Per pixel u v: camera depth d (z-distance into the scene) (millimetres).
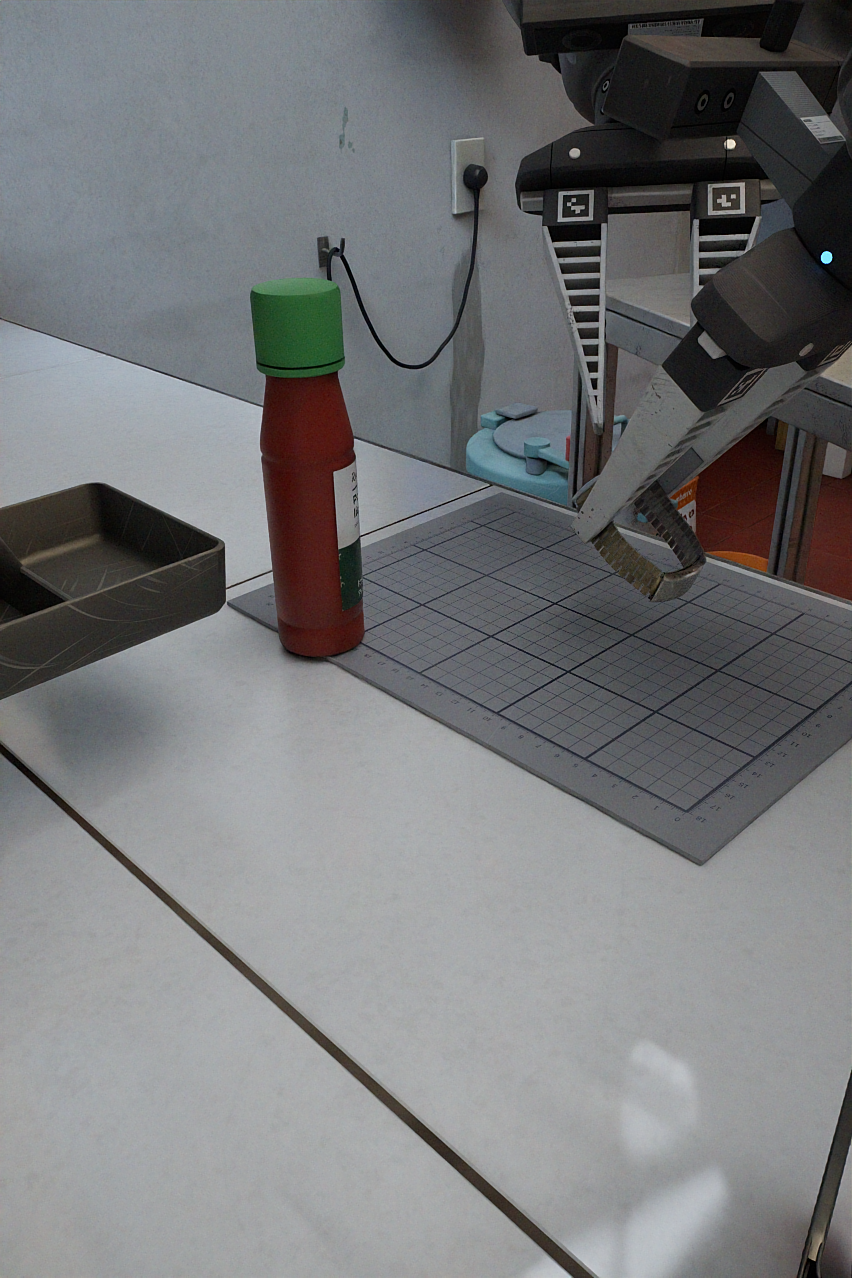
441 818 418
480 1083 311
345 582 507
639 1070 314
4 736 473
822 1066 314
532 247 1998
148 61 1379
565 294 539
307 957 356
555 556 620
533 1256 267
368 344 1799
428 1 1649
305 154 1589
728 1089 308
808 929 362
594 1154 291
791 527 1519
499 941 360
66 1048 325
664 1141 294
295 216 1613
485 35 1749
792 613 554
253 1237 272
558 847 402
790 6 399
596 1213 276
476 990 342
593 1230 272
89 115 1350
